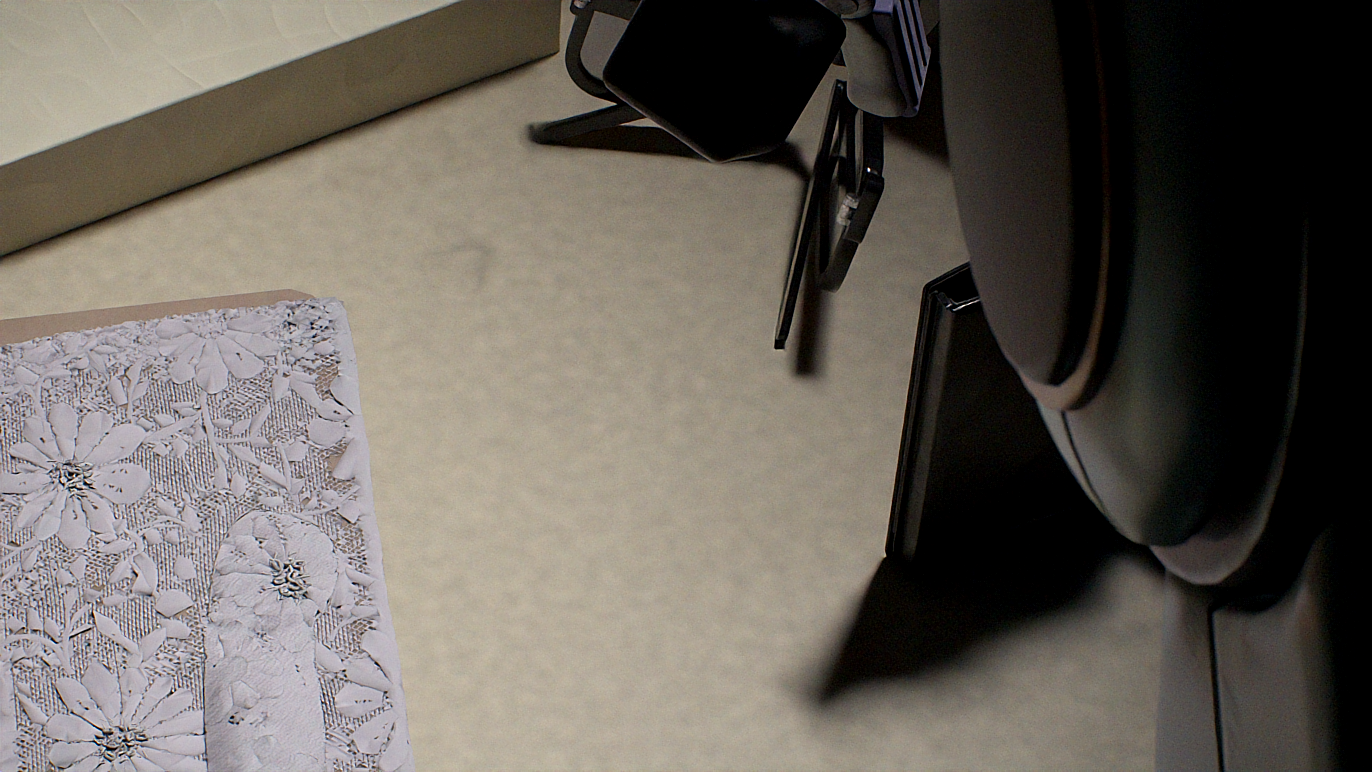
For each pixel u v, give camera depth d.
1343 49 0.200
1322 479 0.212
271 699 0.740
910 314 0.839
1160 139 0.208
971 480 0.764
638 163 0.869
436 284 0.837
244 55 0.845
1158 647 0.773
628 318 0.833
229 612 0.761
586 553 0.783
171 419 0.799
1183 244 0.208
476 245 0.847
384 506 0.789
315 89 0.856
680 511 0.793
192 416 0.801
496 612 0.770
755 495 0.797
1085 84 0.213
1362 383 0.207
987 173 0.232
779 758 0.747
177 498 0.785
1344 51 0.200
